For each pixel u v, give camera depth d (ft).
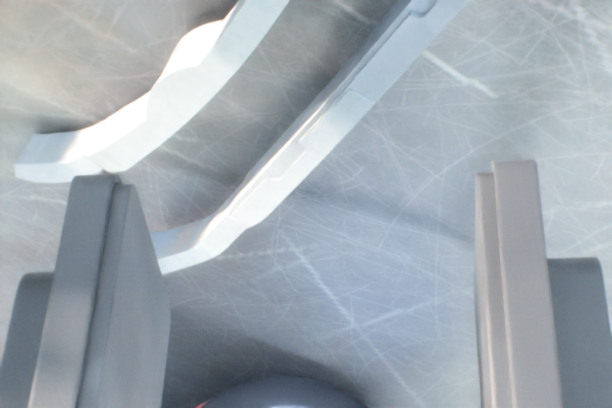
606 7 0.866
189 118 0.994
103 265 0.511
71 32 1.045
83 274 0.504
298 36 0.974
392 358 1.357
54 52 1.074
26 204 1.296
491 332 0.476
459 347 1.299
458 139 1.024
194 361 1.493
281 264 1.259
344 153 1.081
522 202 0.507
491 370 0.466
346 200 1.137
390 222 1.147
